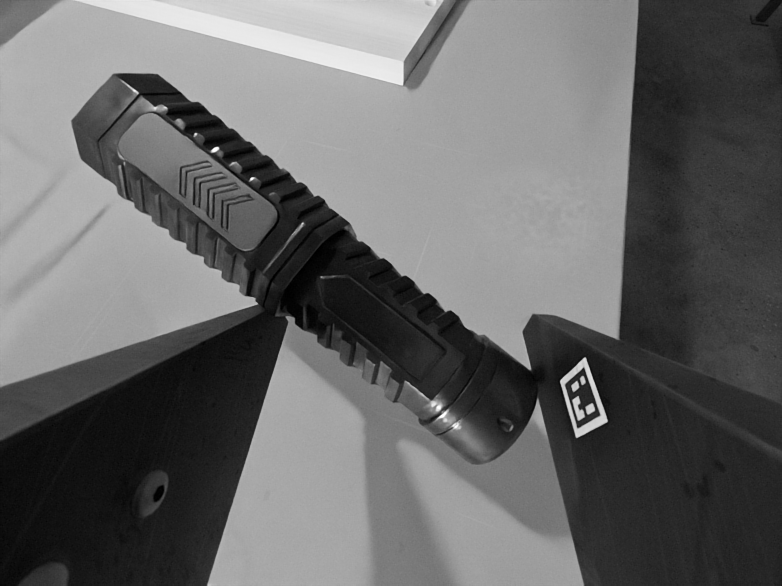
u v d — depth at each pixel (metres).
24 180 0.185
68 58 0.232
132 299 0.153
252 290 0.085
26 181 0.185
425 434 0.126
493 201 0.171
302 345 0.142
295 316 0.084
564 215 0.166
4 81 0.223
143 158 0.080
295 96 0.209
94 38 0.241
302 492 0.119
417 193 0.174
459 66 0.217
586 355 0.065
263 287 0.081
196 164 0.081
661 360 0.057
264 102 0.207
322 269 0.082
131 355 0.051
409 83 0.212
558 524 0.113
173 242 0.165
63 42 0.240
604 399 0.058
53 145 0.196
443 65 0.218
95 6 0.259
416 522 0.115
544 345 0.084
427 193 0.174
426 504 0.117
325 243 0.081
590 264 0.154
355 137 0.193
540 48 0.223
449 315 0.085
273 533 0.114
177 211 0.080
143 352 0.053
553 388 0.078
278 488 0.120
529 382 0.083
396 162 0.184
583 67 0.214
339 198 0.174
